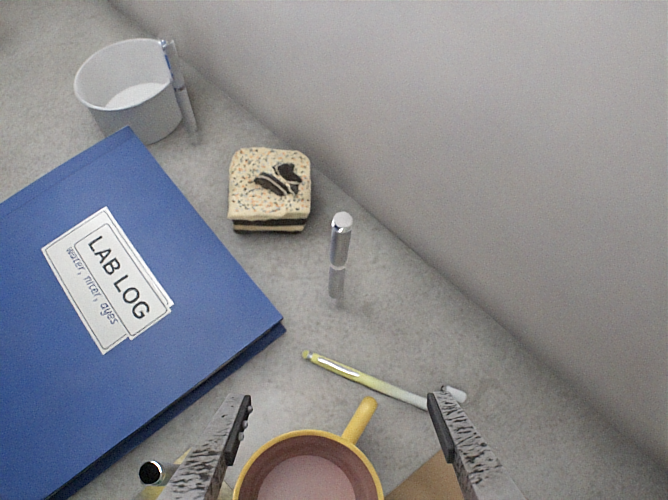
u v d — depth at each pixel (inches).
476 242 14.03
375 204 17.18
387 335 15.69
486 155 11.37
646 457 13.90
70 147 18.93
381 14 10.80
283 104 17.38
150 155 16.67
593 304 11.74
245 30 15.83
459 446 4.70
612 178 8.96
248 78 18.07
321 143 17.20
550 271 12.28
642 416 12.90
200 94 20.68
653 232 8.94
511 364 15.38
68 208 15.43
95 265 14.60
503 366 15.33
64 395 12.74
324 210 17.95
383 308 16.15
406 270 16.90
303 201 16.15
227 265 15.06
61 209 15.39
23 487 11.43
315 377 14.89
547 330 14.07
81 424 12.44
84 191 15.78
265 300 14.66
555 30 7.85
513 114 9.90
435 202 14.30
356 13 11.39
